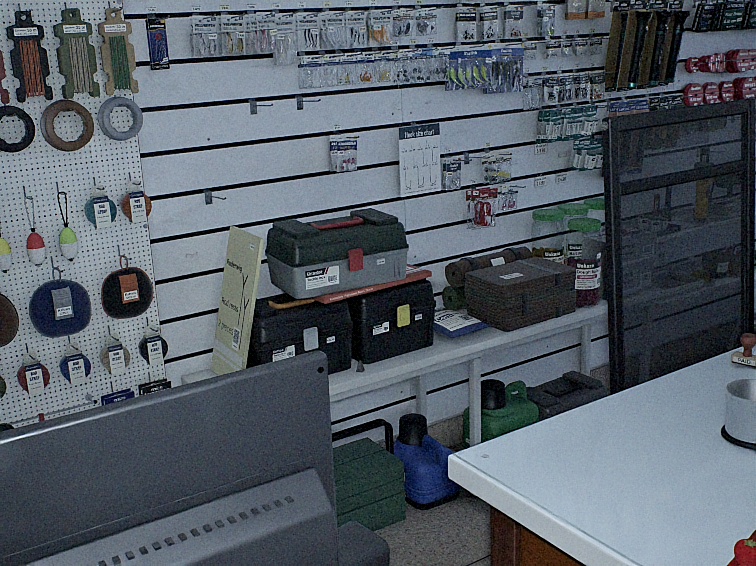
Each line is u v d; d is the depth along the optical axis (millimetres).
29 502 609
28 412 2152
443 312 2662
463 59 2613
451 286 2779
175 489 668
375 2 2455
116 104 2062
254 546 683
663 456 1344
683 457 1338
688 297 1949
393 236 2332
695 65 3228
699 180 1915
